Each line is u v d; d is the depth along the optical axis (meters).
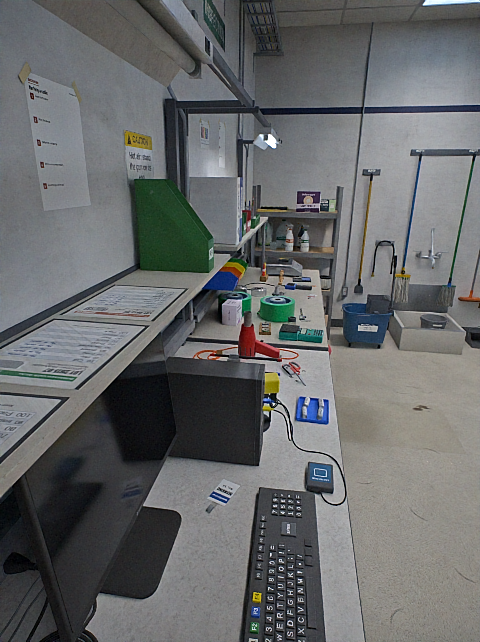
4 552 0.762
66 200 1.027
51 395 0.632
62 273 1.034
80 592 0.648
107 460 0.742
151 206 1.394
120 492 0.787
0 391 0.642
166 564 0.877
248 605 0.778
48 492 0.578
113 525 0.756
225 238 2.053
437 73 3.942
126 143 1.344
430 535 2.063
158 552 0.891
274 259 3.587
